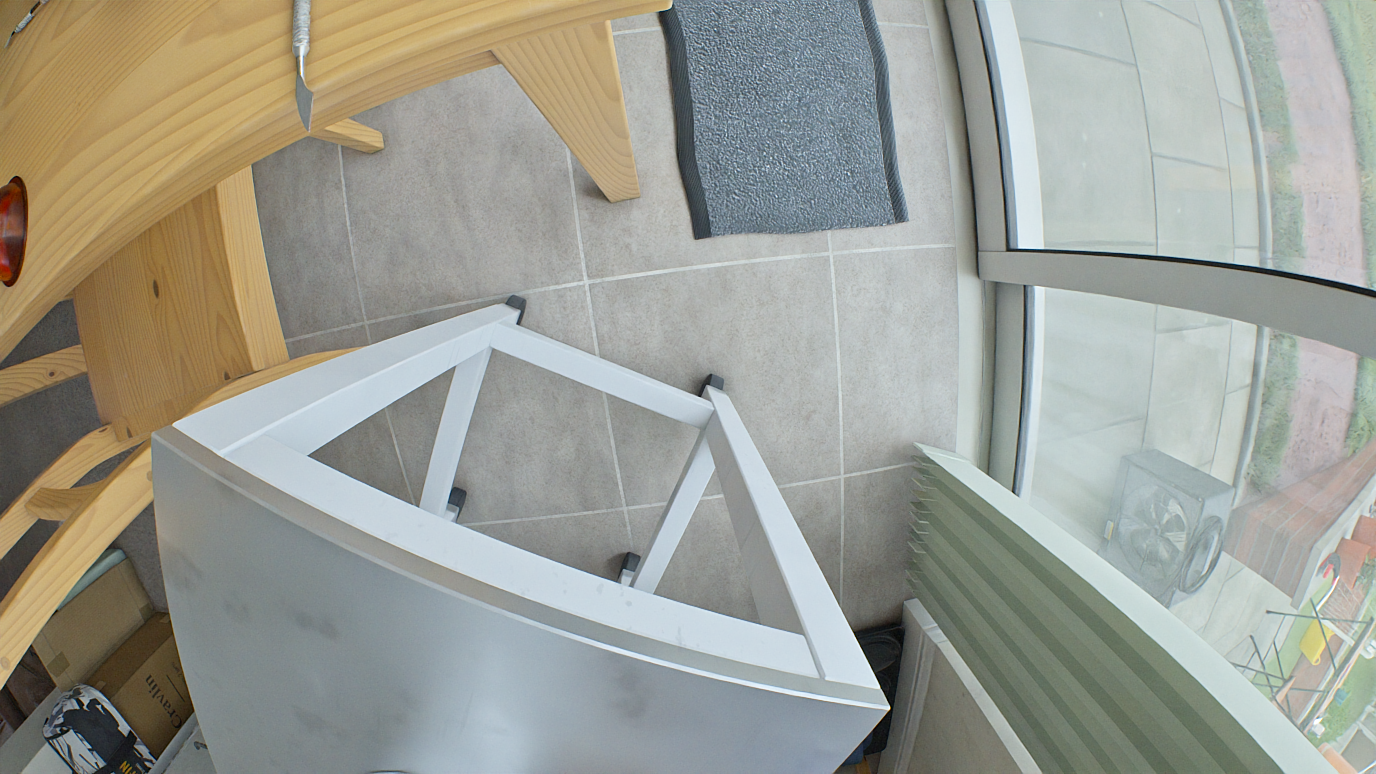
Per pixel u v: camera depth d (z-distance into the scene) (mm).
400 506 234
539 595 222
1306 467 1047
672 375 923
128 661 777
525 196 826
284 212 795
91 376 416
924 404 964
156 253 390
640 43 766
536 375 910
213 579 191
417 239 832
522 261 856
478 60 204
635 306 887
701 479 752
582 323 890
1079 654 485
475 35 136
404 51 131
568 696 213
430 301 863
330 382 310
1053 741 519
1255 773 165
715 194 838
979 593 748
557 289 872
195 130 128
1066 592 539
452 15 129
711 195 838
